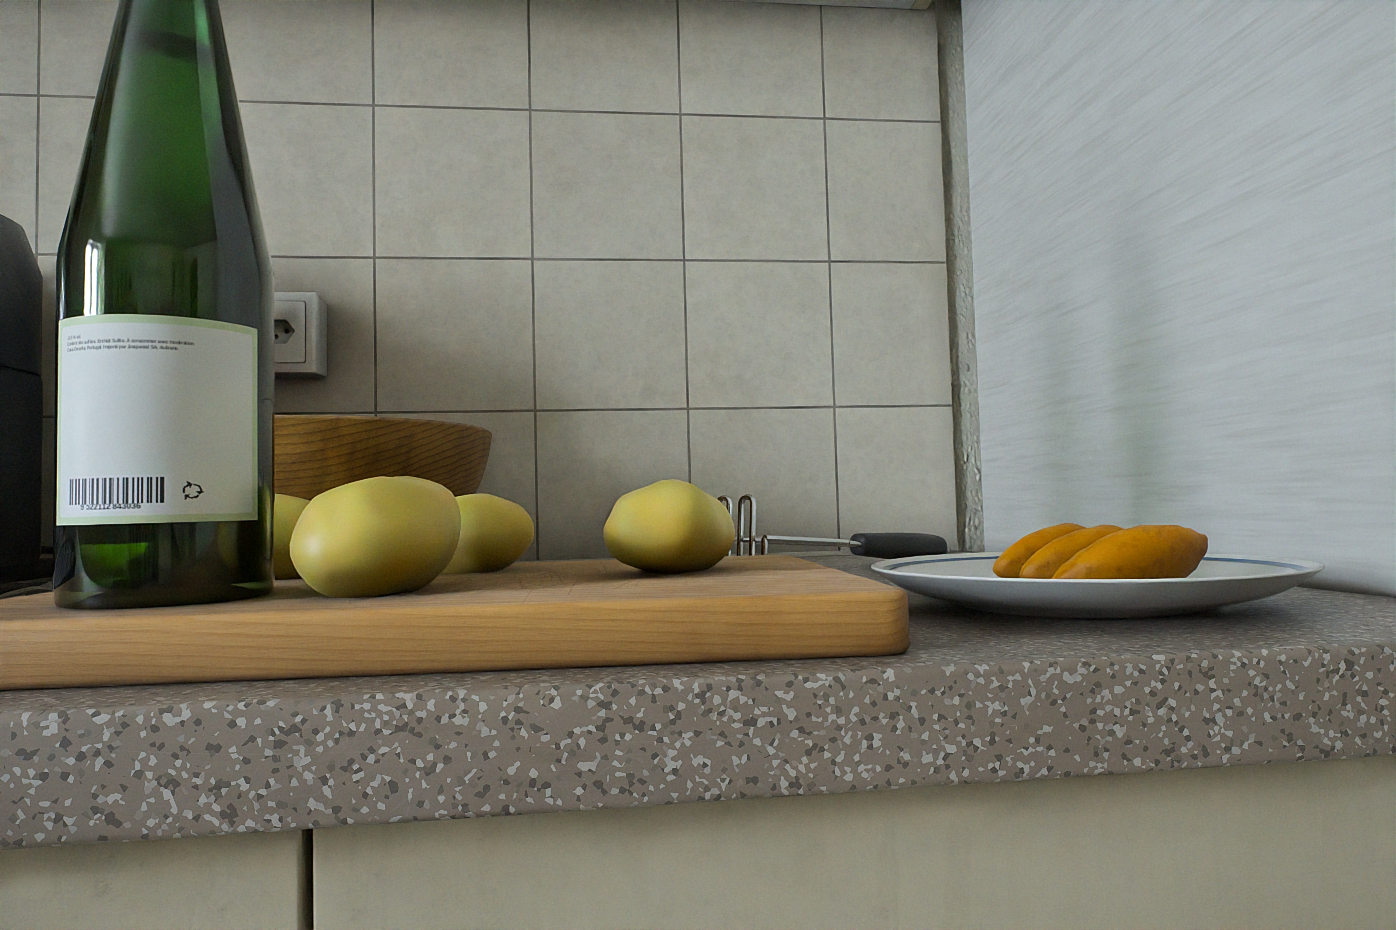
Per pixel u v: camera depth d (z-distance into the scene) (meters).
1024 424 0.813
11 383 0.692
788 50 0.940
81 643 0.289
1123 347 0.662
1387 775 0.344
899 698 0.286
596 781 0.273
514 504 0.471
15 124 0.841
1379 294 0.449
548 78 0.907
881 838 0.319
